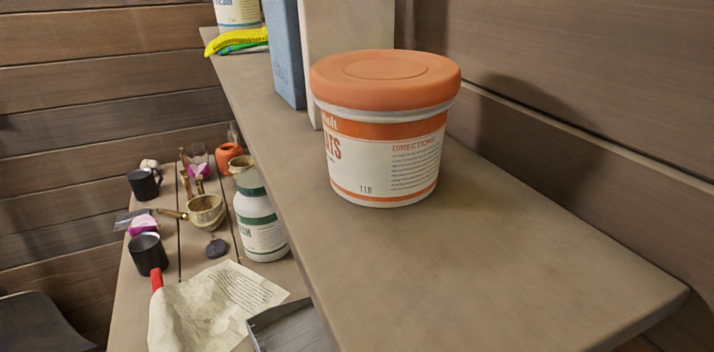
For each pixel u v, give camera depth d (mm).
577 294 244
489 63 377
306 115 527
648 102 250
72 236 1378
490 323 226
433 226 308
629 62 255
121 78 1213
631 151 271
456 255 278
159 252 885
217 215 1021
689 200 240
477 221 313
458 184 363
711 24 211
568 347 212
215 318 782
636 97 256
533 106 338
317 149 434
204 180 1278
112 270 1504
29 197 1258
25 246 1325
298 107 541
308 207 333
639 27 245
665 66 236
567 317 229
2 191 1217
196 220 1005
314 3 402
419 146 302
